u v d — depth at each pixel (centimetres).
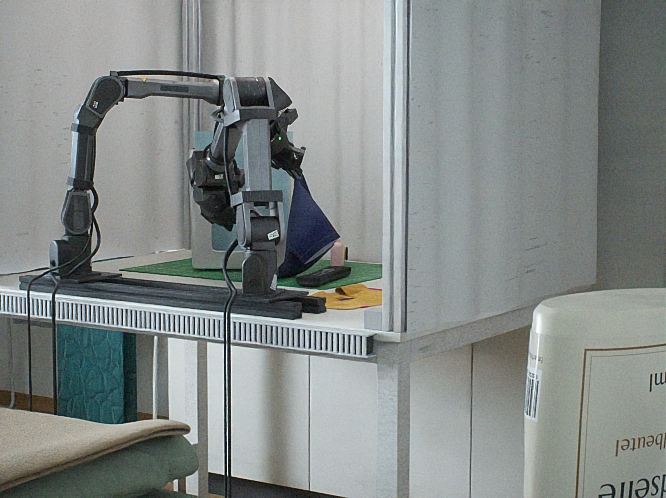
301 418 395.7
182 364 417.0
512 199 287.3
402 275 258.2
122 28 368.8
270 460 402.8
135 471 224.2
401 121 254.7
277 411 399.9
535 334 67.1
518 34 286.6
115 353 451.1
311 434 394.3
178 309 286.9
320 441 392.9
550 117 302.5
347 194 367.6
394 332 259.7
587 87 317.0
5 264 339.9
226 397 274.9
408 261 256.7
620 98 337.0
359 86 364.3
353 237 369.0
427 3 255.3
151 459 228.7
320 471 393.8
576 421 65.6
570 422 65.7
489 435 364.3
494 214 282.3
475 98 273.2
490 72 277.8
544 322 66.5
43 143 348.5
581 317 65.5
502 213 283.7
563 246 311.7
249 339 274.2
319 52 368.5
